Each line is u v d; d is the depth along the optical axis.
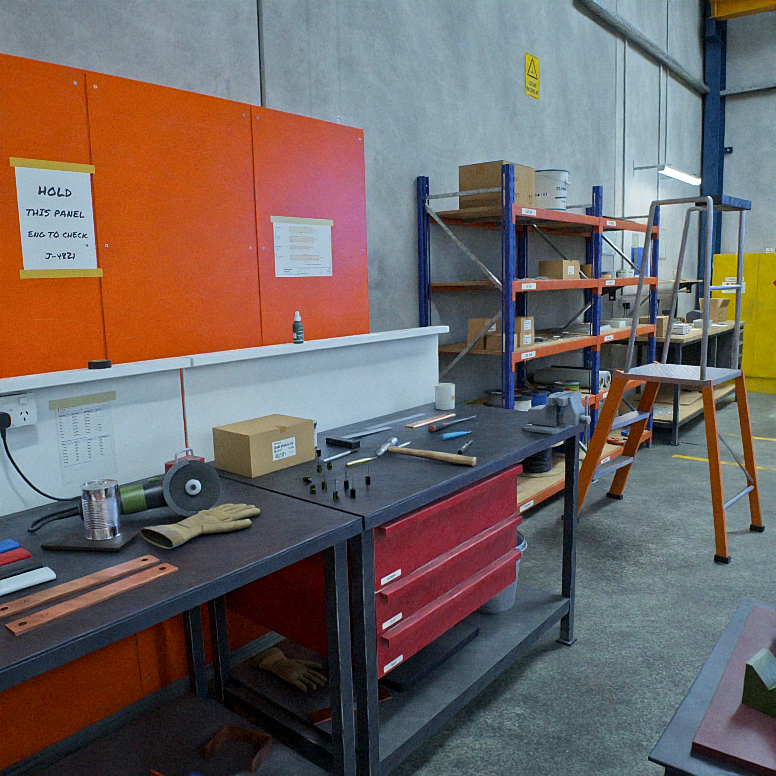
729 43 7.836
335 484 1.607
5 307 1.735
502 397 3.605
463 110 4.058
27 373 1.794
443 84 3.880
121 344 2.002
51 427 1.613
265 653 2.144
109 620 1.045
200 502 1.512
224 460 1.879
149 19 2.442
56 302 1.839
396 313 3.726
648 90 6.468
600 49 5.528
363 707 1.626
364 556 1.556
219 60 2.697
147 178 2.017
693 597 2.899
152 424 1.829
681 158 7.426
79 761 1.687
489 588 2.034
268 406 2.146
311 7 3.049
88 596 1.114
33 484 1.589
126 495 1.487
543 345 3.888
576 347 4.176
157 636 2.182
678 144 7.308
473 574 1.961
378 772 1.674
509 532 2.101
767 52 7.590
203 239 2.193
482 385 4.496
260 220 2.368
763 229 7.918
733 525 3.712
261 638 2.567
